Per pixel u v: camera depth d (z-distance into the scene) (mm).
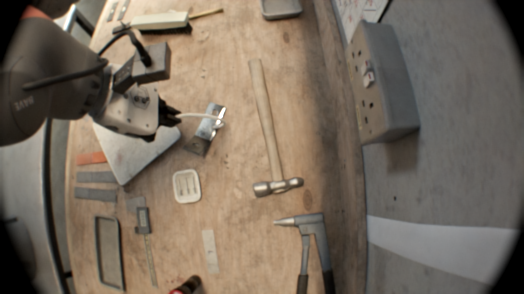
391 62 245
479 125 134
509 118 99
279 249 476
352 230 413
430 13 172
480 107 131
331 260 466
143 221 481
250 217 493
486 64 116
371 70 251
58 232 1336
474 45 124
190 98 556
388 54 247
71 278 1249
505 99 101
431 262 188
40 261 426
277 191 482
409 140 255
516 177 92
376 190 356
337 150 518
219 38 592
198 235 487
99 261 457
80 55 206
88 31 797
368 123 276
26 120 143
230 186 509
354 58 299
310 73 561
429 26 181
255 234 485
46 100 159
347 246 438
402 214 268
